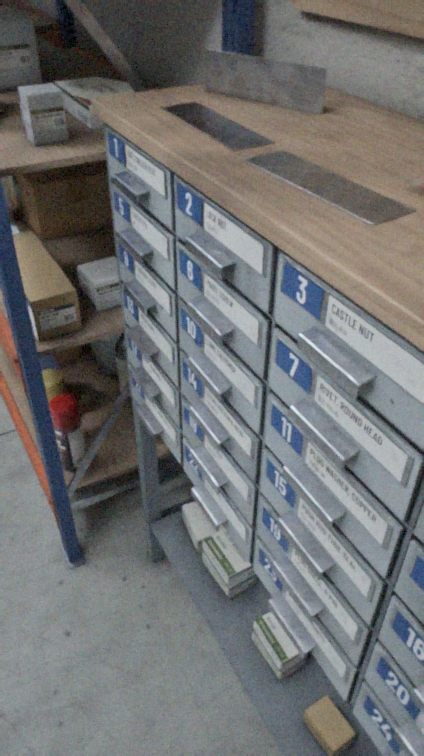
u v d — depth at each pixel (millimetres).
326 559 639
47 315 1155
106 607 1376
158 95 848
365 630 620
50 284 1174
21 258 1256
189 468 972
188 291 760
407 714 595
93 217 1554
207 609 1209
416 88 760
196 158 648
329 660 716
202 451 878
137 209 830
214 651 1297
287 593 766
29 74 1313
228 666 1272
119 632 1330
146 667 1270
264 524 765
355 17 786
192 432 907
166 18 1262
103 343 1673
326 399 550
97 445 1321
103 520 1566
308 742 1020
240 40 956
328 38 868
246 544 848
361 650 640
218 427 796
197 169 624
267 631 1100
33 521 1563
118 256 976
